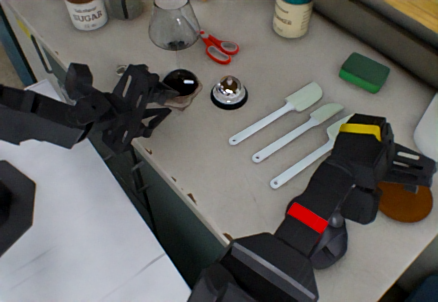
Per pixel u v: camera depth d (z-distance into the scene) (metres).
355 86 1.003
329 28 1.119
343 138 0.580
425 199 0.817
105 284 0.719
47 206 0.800
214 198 0.829
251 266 0.456
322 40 1.093
